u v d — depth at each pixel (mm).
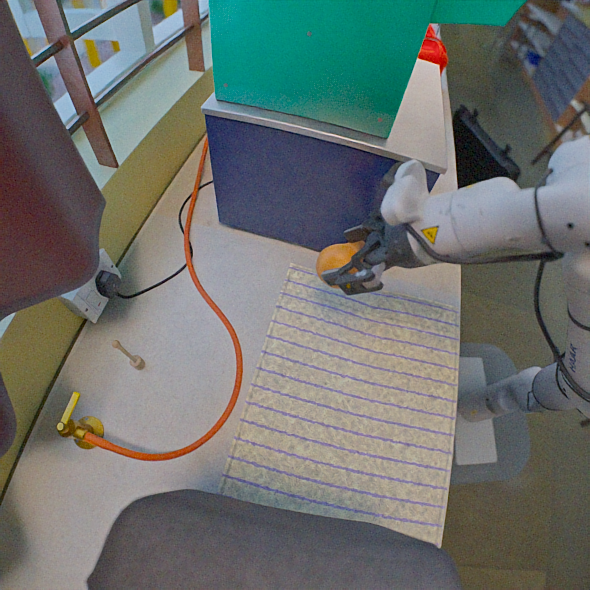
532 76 3006
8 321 386
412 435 510
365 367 562
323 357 564
